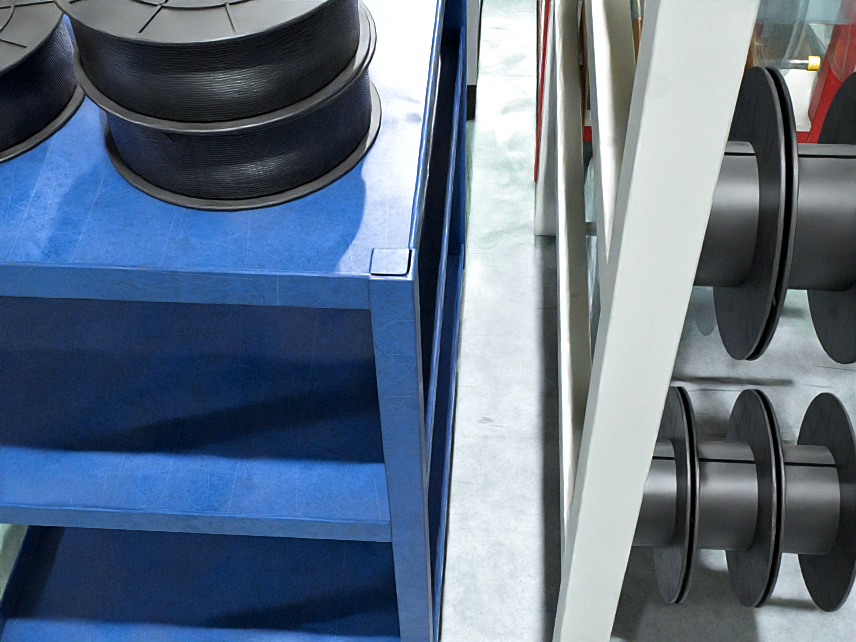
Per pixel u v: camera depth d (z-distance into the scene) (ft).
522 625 4.482
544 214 5.928
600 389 2.026
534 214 6.068
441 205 3.701
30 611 4.025
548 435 5.128
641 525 3.130
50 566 4.149
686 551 2.962
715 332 5.546
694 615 4.500
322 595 4.047
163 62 2.065
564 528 3.033
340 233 2.283
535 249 5.977
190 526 2.843
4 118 2.418
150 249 2.259
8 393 3.179
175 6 2.079
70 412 3.128
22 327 3.354
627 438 2.135
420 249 3.557
